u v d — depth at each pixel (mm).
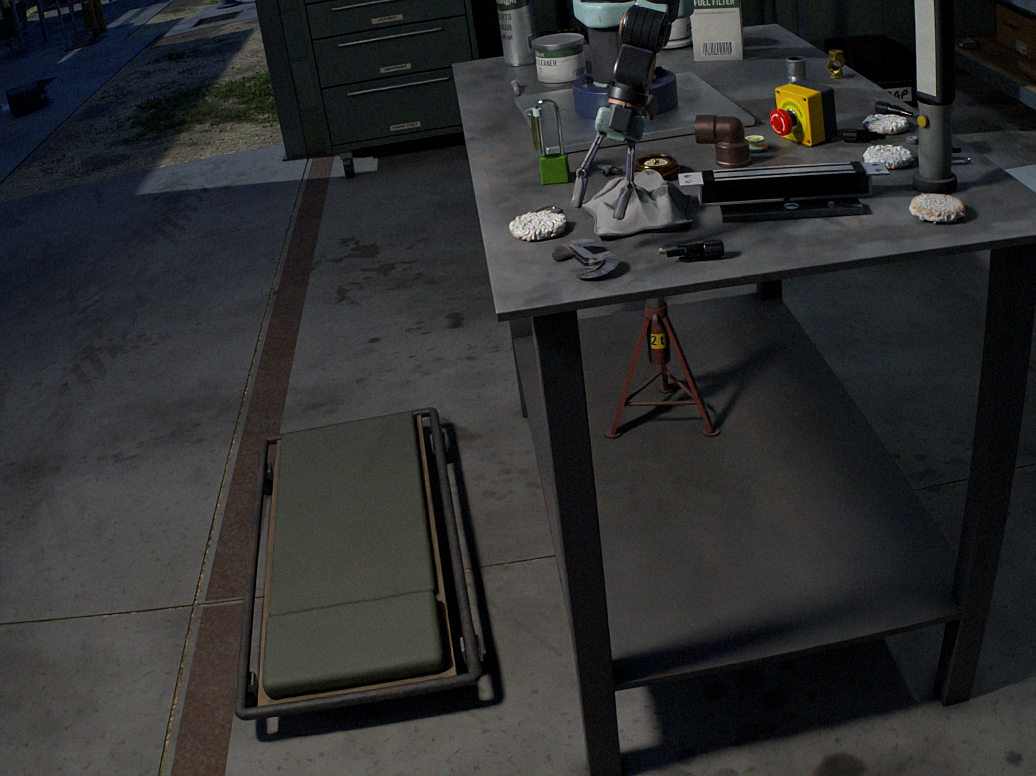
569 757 1640
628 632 1576
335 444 2378
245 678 1775
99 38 9502
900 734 1557
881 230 1208
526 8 2084
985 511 1391
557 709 1736
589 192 1433
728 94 1774
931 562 1595
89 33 9284
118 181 4904
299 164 4649
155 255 3911
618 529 1798
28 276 3946
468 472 2391
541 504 2250
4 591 2197
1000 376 1286
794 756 1564
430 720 1751
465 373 2789
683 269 1182
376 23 4025
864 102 1659
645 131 1594
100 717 1828
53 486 2563
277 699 1729
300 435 2432
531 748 1668
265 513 2352
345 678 1720
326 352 3003
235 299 3428
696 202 1353
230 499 2417
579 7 1644
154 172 4930
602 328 2441
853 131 1476
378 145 4725
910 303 2794
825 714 1628
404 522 2090
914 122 1545
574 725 1699
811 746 1575
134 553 2275
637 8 1147
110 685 1904
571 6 4493
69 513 2446
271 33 4450
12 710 1856
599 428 2080
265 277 3554
